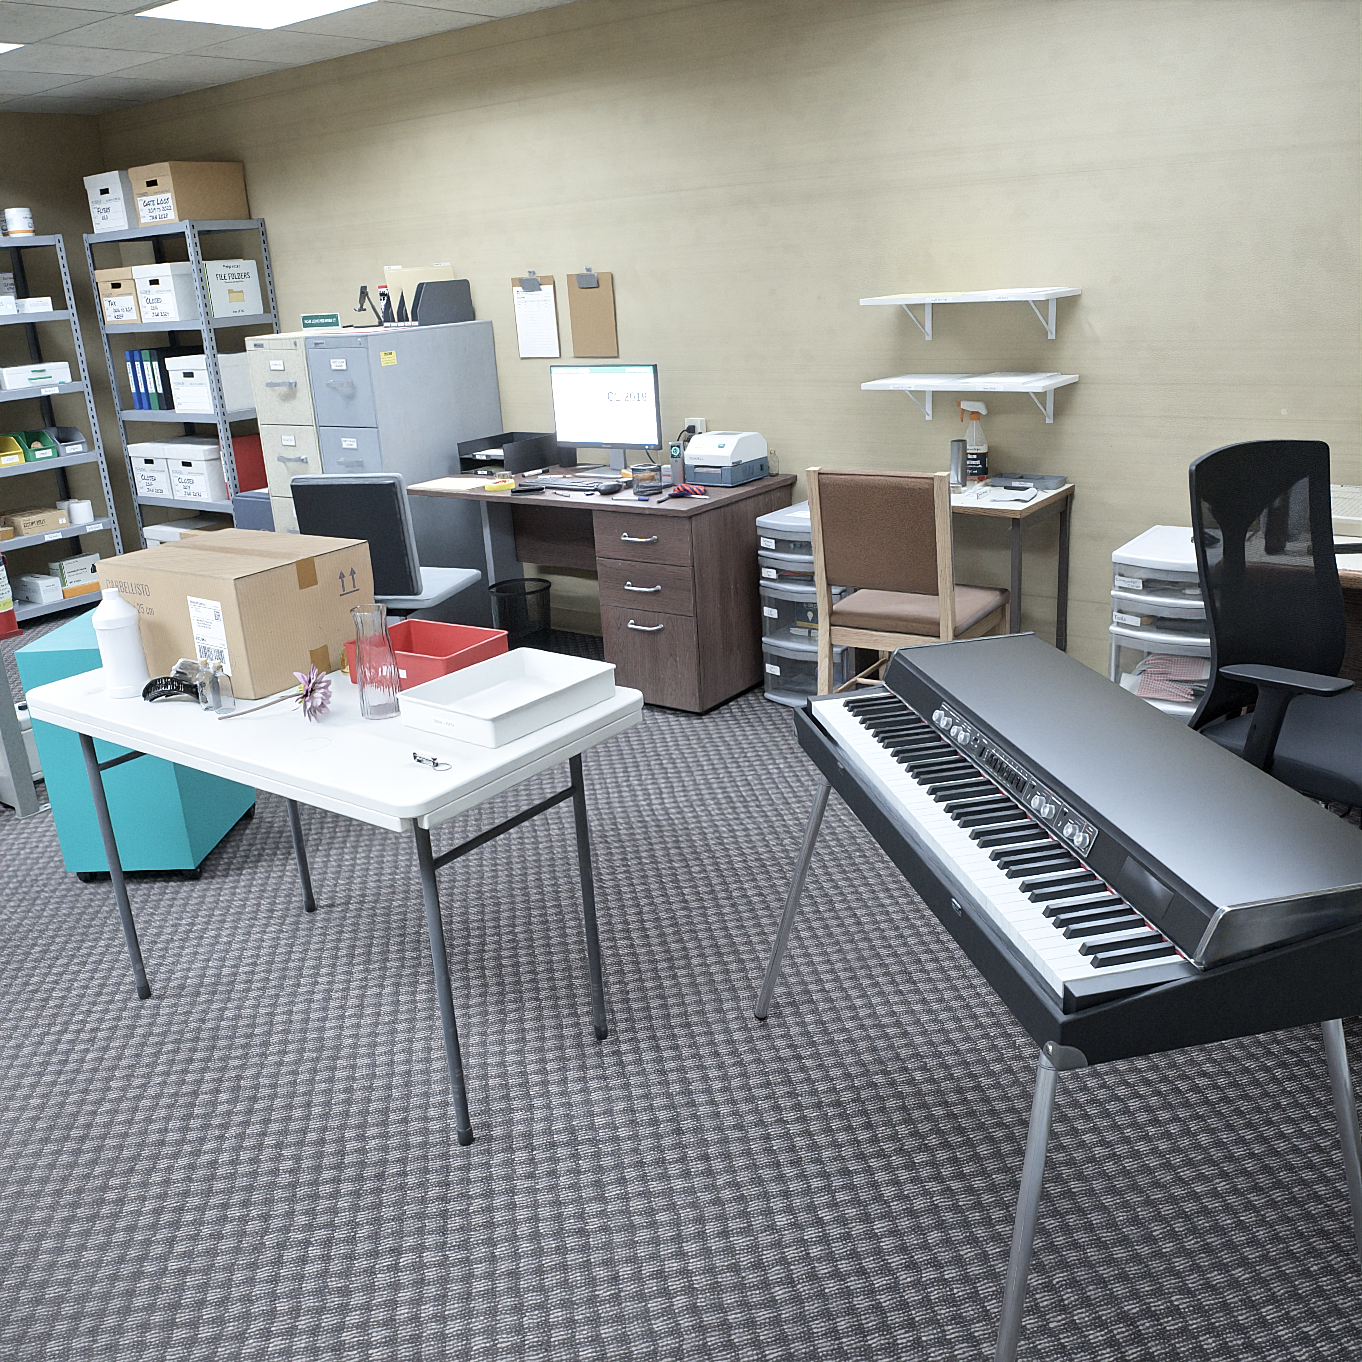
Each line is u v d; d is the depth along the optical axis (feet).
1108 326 12.593
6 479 21.121
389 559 14.151
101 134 21.465
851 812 11.810
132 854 11.122
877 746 7.051
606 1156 7.452
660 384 16.056
